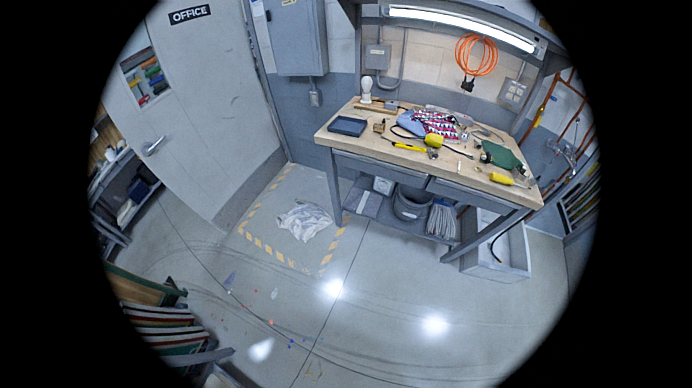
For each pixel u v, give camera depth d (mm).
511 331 575
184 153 765
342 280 1033
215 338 683
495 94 589
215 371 423
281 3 574
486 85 586
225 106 946
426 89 760
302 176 1704
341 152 635
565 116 392
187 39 508
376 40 677
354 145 578
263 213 1413
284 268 1091
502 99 551
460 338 671
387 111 715
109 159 739
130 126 408
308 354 701
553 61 261
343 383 570
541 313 551
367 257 1136
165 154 646
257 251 1173
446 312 815
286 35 720
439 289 929
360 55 719
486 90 603
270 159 1572
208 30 589
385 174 659
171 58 483
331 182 852
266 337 755
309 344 747
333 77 932
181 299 819
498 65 489
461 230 1207
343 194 1530
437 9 332
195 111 755
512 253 918
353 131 630
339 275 1057
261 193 1570
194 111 748
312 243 1223
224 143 1037
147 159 545
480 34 412
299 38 716
